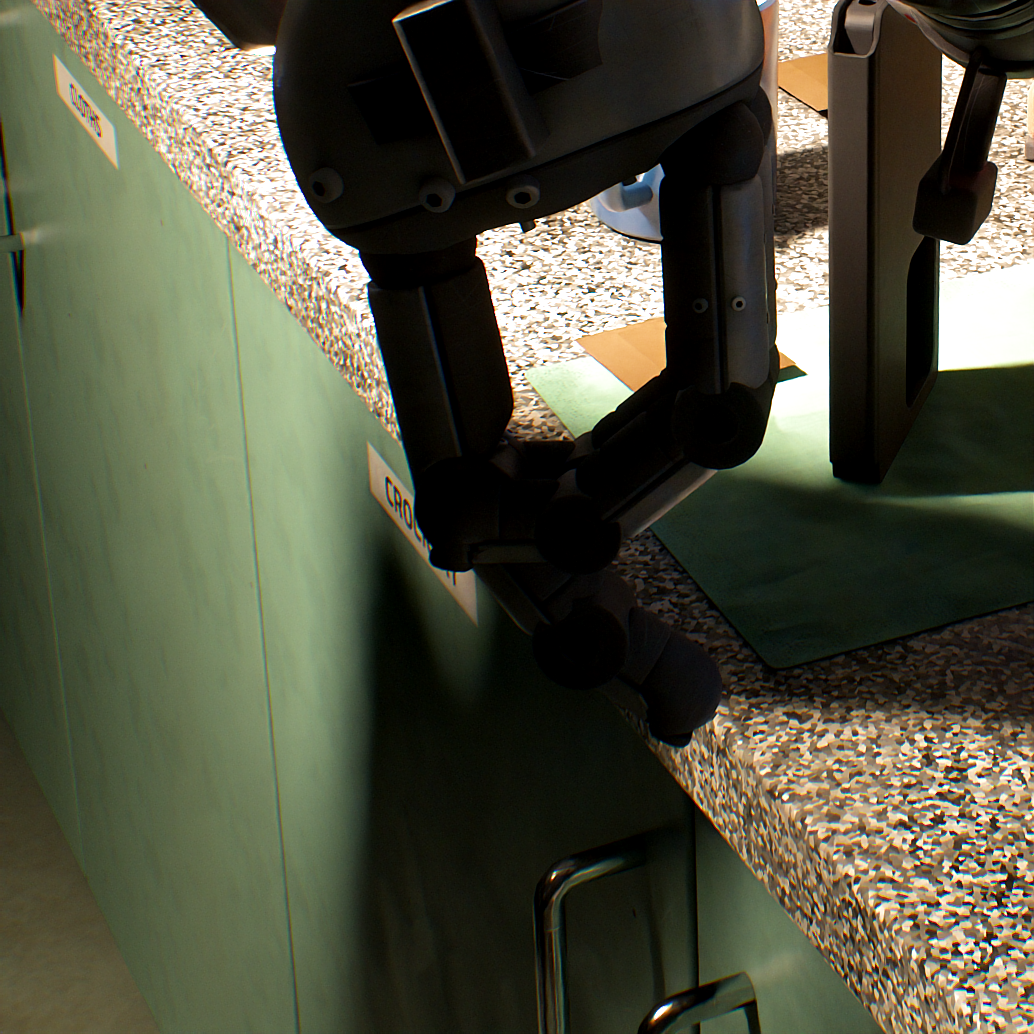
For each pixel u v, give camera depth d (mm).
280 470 1388
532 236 1222
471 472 570
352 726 1360
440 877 1278
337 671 1365
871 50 962
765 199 574
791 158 1296
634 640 581
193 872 1739
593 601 577
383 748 1320
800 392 1095
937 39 885
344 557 1318
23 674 2141
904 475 1040
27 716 2160
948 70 1391
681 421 556
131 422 1657
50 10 1545
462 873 1248
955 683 924
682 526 1008
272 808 1531
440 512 565
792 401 1089
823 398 1091
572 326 1147
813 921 864
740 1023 991
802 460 1050
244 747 1562
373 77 537
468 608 1169
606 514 561
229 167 1288
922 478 1038
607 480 561
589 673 580
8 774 2441
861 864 840
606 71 536
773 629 950
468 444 569
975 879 834
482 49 515
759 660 935
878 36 965
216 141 1311
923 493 1029
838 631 949
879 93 972
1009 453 1055
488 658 1160
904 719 906
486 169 520
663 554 993
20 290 1874
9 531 2079
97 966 2219
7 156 1829
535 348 1130
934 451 1056
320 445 1318
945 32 878
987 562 988
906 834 853
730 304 551
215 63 1395
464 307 565
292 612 1418
